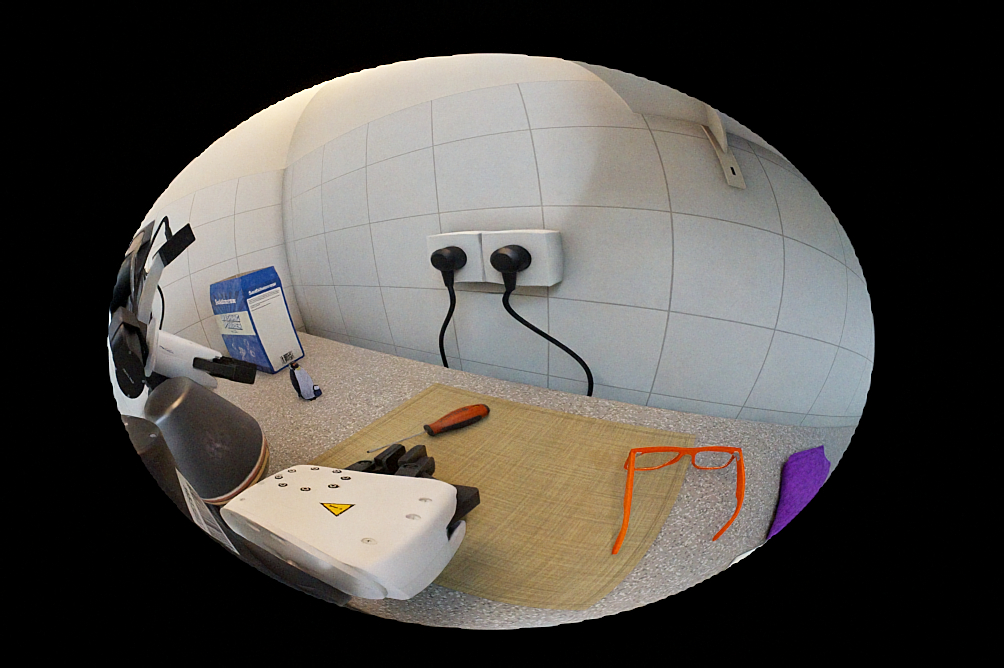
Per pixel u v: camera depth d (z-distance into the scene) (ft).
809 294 0.713
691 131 0.585
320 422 1.220
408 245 1.588
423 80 0.810
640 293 1.162
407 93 0.939
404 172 1.338
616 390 1.444
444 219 1.402
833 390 0.720
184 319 1.539
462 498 0.465
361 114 1.156
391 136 1.217
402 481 0.455
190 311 1.582
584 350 1.424
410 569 0.217
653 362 1.279
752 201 0.677
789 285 0.769
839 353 0.660
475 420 1.160
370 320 2.072
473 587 0.436
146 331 0.450
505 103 0.858
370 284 1.890
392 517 0.313
